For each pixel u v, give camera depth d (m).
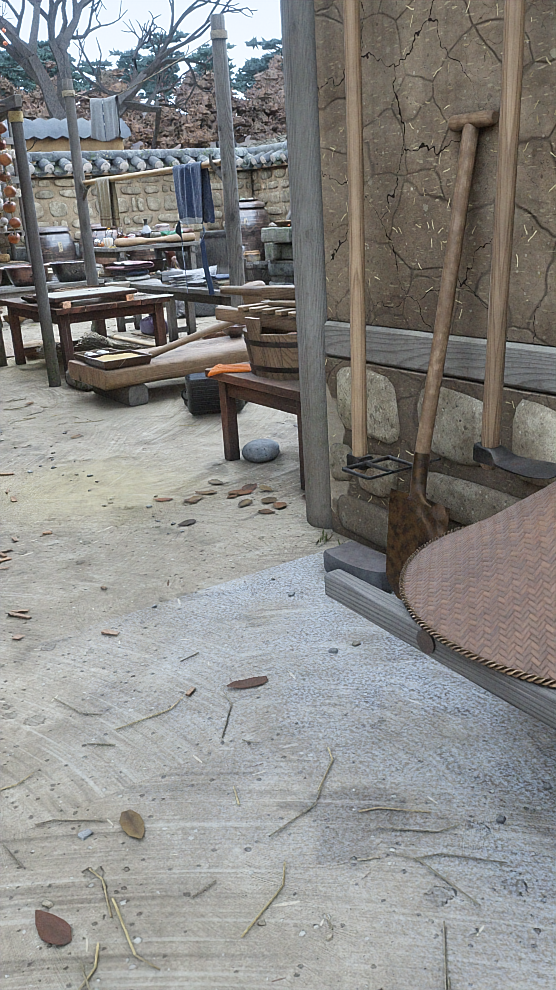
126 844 1.277
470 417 1.863
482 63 1.661
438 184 1.827
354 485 2.303
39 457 3.401
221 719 1.575
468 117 1.682
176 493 2.858
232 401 3.124
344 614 1.945
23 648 1.884
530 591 1.022
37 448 3.537
